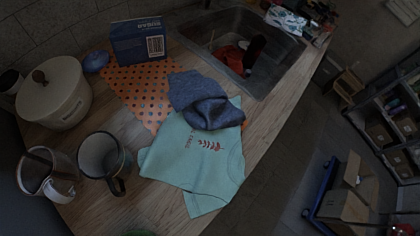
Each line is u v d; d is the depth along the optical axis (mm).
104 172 272
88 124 306
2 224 106
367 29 1213
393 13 891
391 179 1633
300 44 622
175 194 292
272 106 427
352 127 1813
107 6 337
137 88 366
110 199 260
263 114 410
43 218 187
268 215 1154
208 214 288
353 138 1730
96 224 233
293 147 1459
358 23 1247
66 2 240
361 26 1243
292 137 1503
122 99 347
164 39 354
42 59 282
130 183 282
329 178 1212
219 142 349
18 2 154
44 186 157
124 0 363
